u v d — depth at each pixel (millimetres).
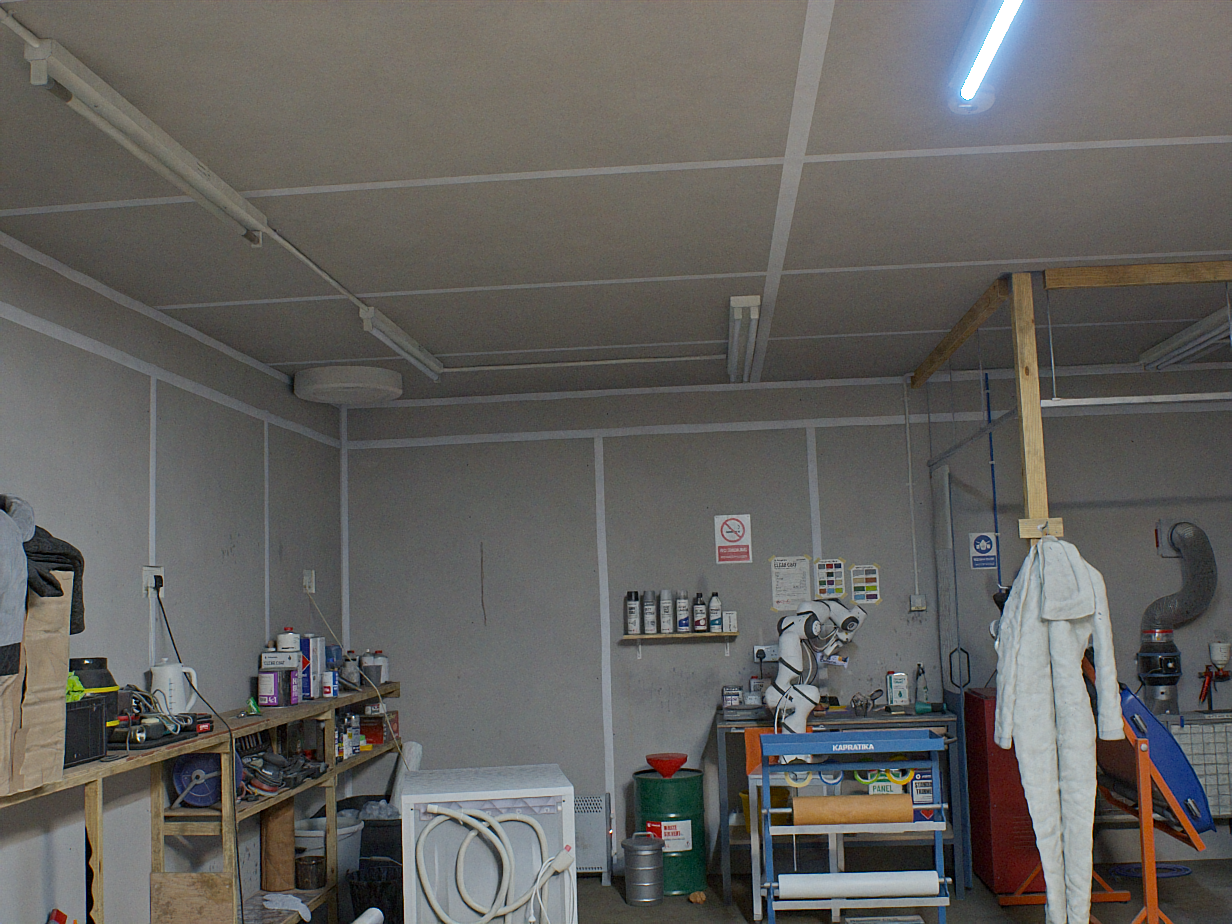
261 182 3346
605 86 2798
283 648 5550
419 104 2861
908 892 4541
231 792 4443
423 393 6868
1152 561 6610
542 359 6008
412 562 6940
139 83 2673
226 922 4384
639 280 4554
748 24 2508
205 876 4407
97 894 3438
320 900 5346
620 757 6734
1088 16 2503
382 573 6947
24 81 2629
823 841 5948
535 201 3603
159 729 3985
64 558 3249
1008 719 4309
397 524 6969
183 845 4727
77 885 3919
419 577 6928
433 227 3818
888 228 3990
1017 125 3109
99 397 4232
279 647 5560
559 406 6964
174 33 2445
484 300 4780
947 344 5717
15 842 3581
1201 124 3123
